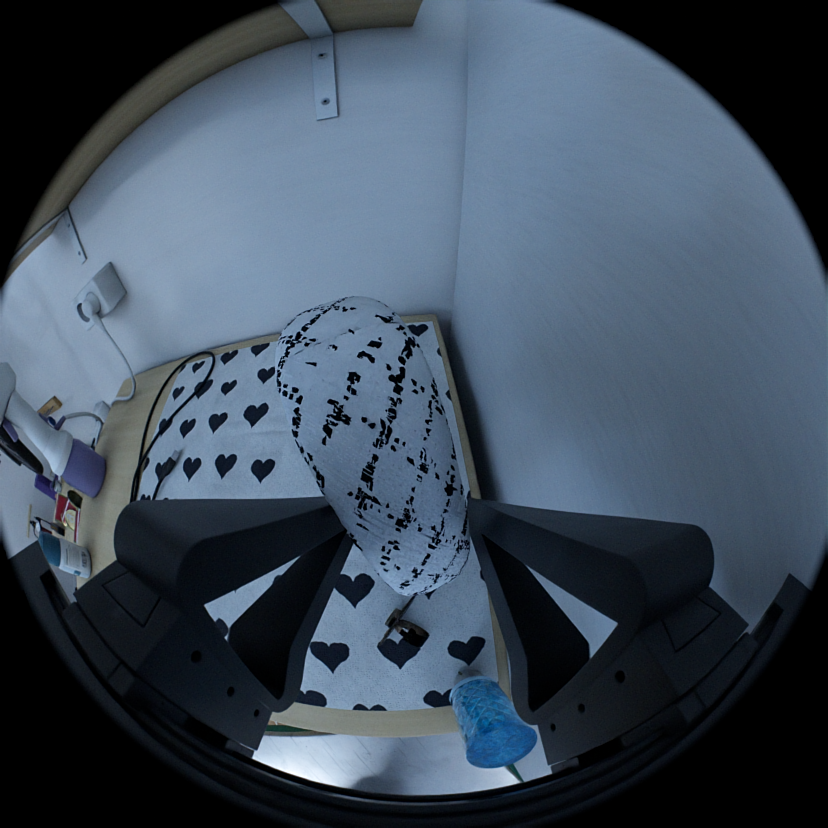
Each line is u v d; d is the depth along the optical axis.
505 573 0.060
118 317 0.210
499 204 0.134
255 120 0.098
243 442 0.225
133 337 0.253
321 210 0.208
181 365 0.292
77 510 0.243
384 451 0.060
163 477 0.191
